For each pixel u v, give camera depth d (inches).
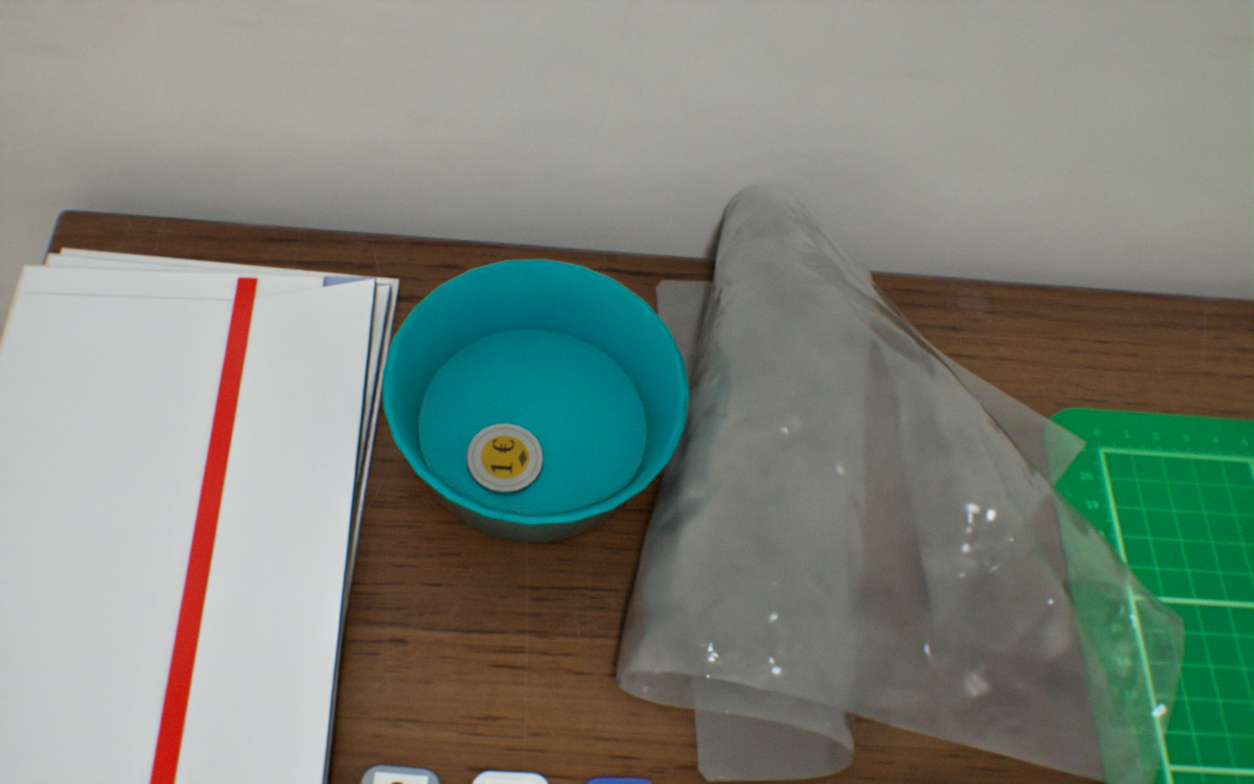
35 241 17.67
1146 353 16.59
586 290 15.16
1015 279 17.72
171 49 14.42
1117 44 13.91
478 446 14.70
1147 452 15.63
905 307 16.65
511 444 14.75
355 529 14.20
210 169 16.22
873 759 13.45
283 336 14.77
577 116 15.16
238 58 14.51
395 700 13.35
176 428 14.08
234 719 12.40
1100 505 15.17
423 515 14.50
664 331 14.66
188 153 15.96
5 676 12.51
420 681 13.48
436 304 14.70
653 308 16.30
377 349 15.10
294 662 12.74
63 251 15.83
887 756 13.48
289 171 16.20
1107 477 15.39
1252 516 15.27
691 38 14.03
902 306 16.66
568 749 13.23
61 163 16.21
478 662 13.64
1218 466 15.61
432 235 17.27
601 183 16.21
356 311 15.02
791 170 15.88
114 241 16.13
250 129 15.54
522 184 16.28
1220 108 14.70
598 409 15.21
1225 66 14.14
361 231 17.24
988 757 13.57
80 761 12.13
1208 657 14.25
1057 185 15.97
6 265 18.19
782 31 13.90
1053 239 16.91
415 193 16.50
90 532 13.37
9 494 13.53
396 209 16.80
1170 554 14.90
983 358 16.33
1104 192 16.05
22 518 13.40
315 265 16.20
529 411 15.11
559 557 14.37
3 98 15.21
